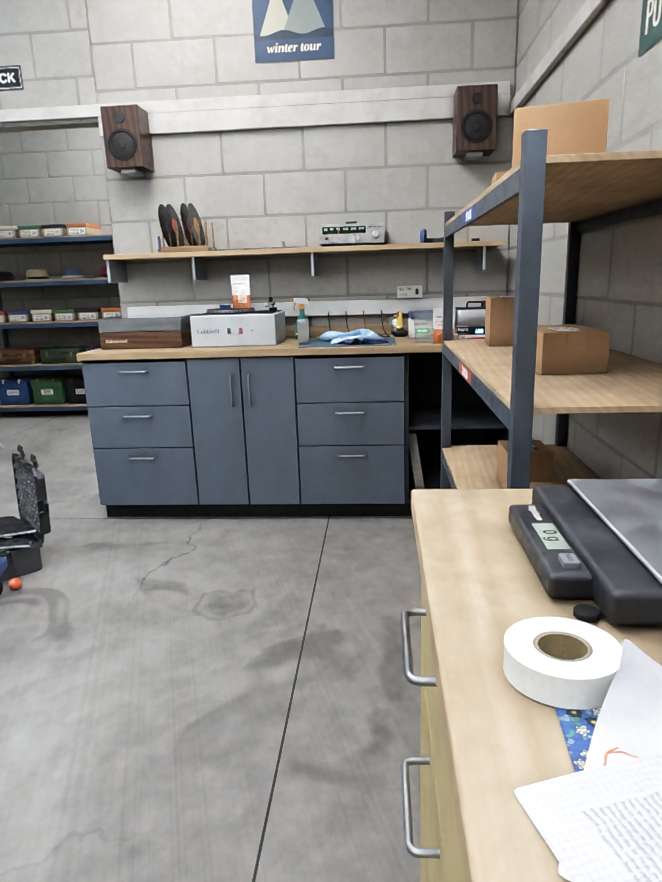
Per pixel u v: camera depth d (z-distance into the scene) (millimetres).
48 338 6312
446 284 2284
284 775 1572
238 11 3224
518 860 342
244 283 3270
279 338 3276
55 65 3354
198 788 1541
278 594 2485
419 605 2366
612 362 1635
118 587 2586
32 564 2738
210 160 3421
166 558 2846
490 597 622
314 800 1494
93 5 3265
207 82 3321
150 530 3179
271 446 3145
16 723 1794
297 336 3467
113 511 3378
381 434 3087
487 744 428
